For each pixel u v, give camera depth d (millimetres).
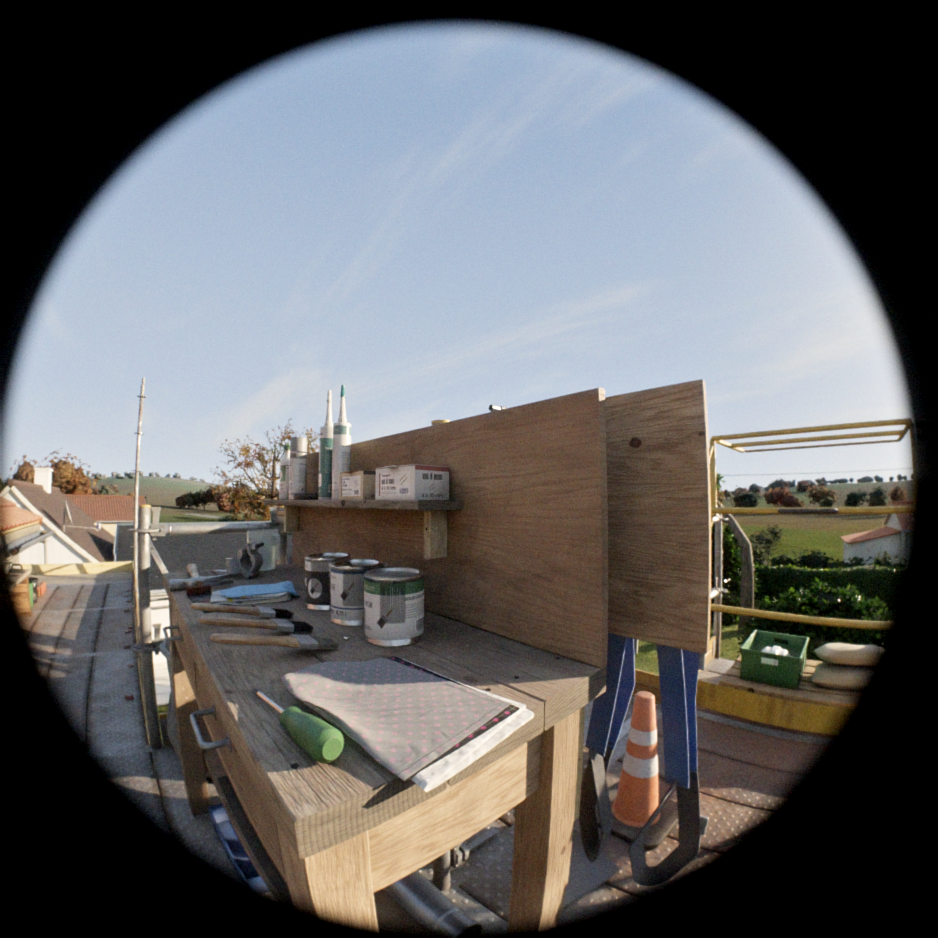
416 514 929
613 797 1295
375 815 317
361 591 783
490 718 423
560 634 625
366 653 636
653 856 1011
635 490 676
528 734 455
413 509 742
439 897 652
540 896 533
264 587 1027
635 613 665
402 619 673
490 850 1103
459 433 825
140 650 1475
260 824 415
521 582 688
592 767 724
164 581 1183
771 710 1630
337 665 530
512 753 520
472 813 468
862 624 1377
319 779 325
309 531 1416
